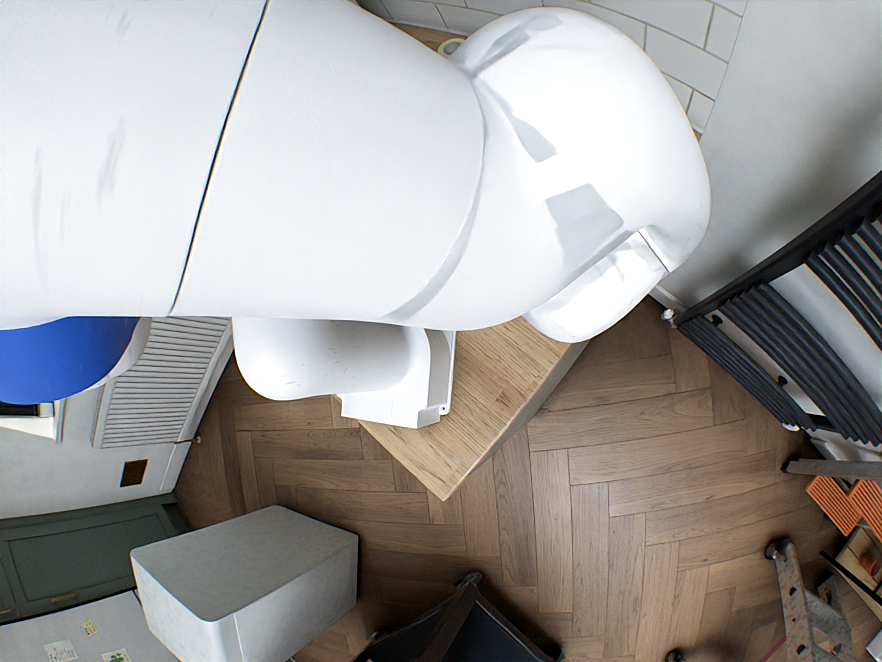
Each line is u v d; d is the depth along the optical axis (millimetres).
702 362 1111
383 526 1505
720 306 632
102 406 1246
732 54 232
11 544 848
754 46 198
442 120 62
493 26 76
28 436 1018
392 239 67
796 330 439
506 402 466
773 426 973
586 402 1259
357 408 456
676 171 83
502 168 76
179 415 1722
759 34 179
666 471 1126
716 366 1088
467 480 1393
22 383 58
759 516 949
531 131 75
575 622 1170
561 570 1223
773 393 717
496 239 83
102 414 1263
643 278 162
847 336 408
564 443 1275
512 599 1276
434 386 442
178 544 1092
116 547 1432
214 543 1187
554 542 1247
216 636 744
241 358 258
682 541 1064
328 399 1650
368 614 1499
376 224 63
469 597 1121
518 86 72
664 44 292
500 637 1092
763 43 185
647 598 1079
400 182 61
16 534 912
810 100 190
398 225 66
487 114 73
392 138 56
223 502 1894
